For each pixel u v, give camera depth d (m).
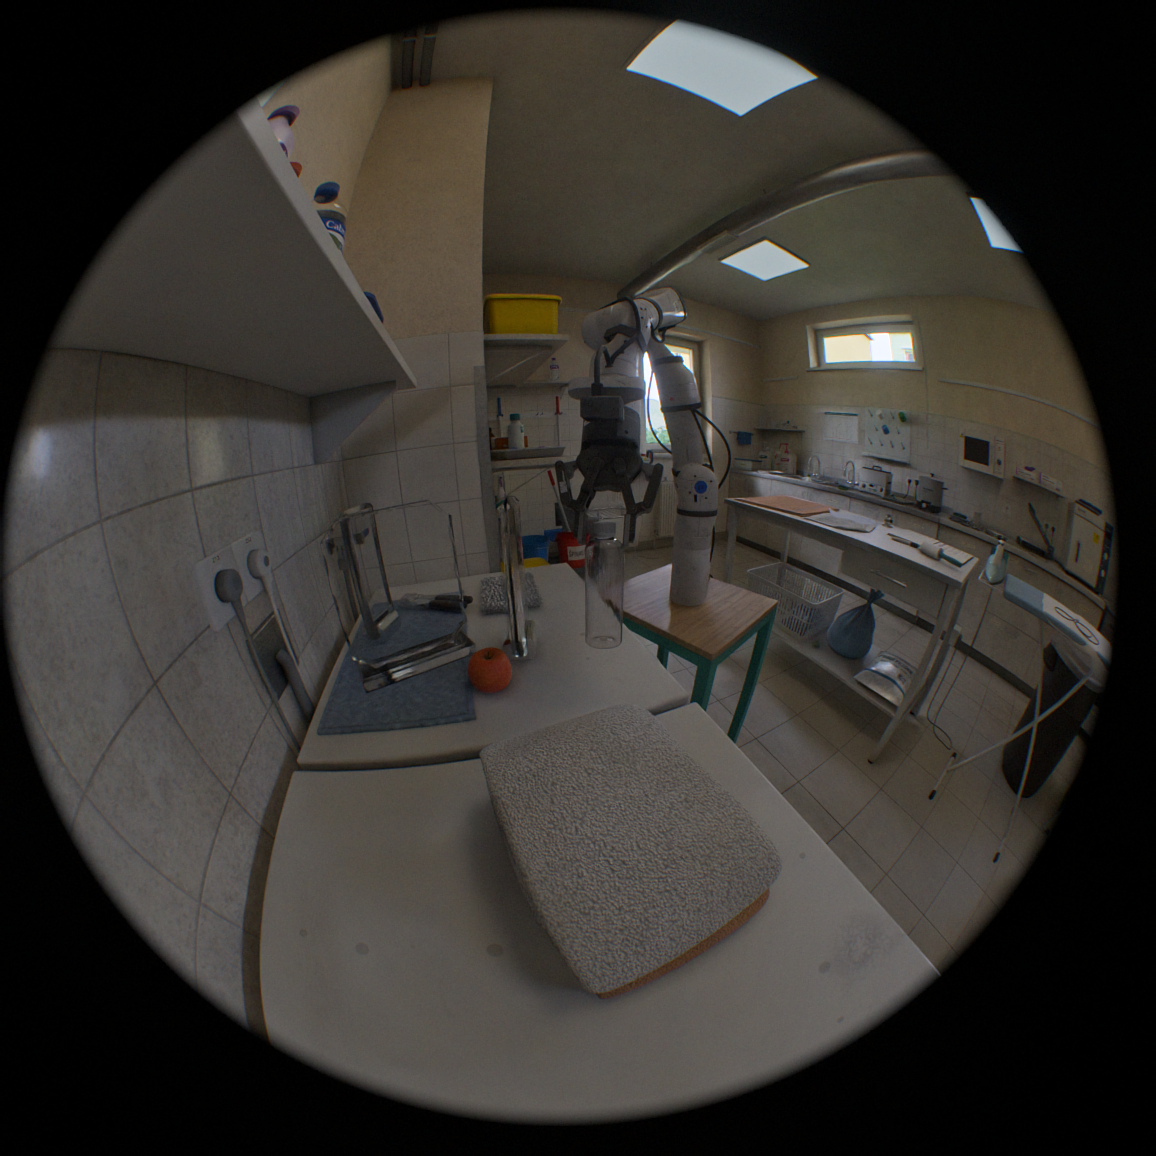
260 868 0.173
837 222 0.886
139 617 0.137
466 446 0.837
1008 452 0.840
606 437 0.389
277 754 0.316
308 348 0.298
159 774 0.106
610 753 0.240
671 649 0.697
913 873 0.351
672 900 0.130
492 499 0.900
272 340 0.234
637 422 0.401
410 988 0.097
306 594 0.526
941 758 0.716
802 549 2.905
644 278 2.277
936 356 1.265
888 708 0.939
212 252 0.062
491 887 0.209
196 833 0.114
